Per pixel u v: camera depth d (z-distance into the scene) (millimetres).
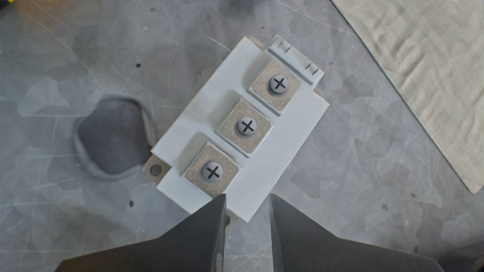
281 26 201
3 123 165
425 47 219
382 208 201
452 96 219
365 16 213
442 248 206
